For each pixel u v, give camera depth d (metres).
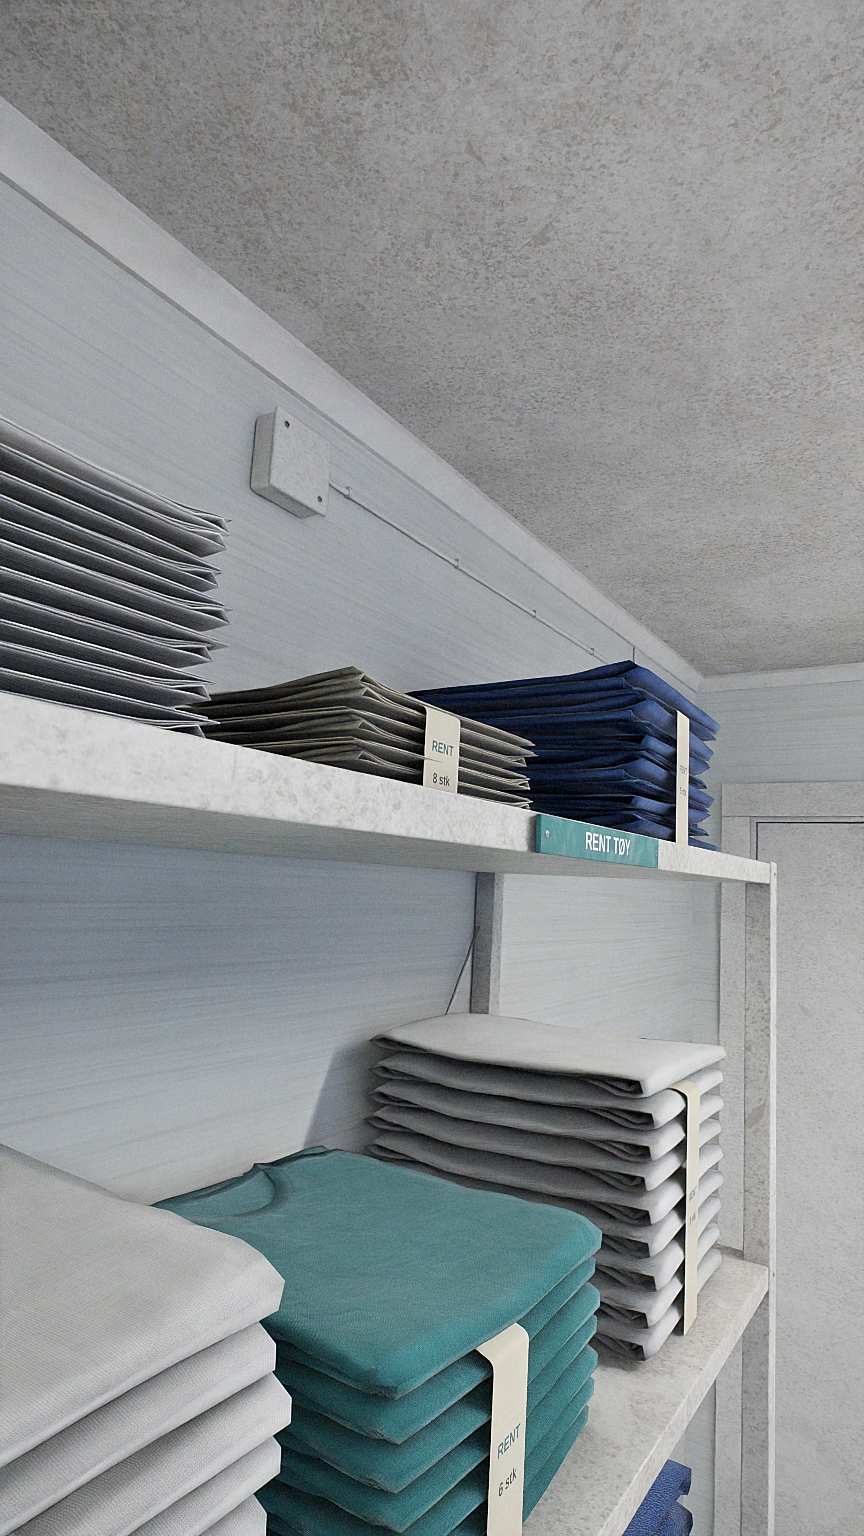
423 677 1.106
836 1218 1.816
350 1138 0.954
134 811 0.299
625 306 0.794
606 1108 0.769
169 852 0.755
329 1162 0.773
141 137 0.635
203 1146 0.777
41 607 0.349
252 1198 0.695
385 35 0.549
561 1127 0.789
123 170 0.667
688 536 1.295
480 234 0.715
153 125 0.624
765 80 0.565
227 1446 0.314
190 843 0.614
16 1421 0.260
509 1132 0.847
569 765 0.826
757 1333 0.928
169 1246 0.370
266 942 0.852
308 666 0.918
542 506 1.220
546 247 0.725
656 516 1.233
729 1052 1.973
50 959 0.656
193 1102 0.769
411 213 0.696
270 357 0.863
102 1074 0.691
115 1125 0.700
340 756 0.536
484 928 1.182
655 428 1.000
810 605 1.567
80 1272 0.352
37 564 0.353
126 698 0.379
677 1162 0.793
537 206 0.682
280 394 0.893
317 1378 0.462
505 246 0.727
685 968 2.012
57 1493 0.263
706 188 0.656
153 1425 0.291
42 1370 0.285
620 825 0.793
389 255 0.744
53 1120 0.654
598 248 0.723
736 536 1.286
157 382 0.758
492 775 0.672
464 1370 0.483
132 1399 0.300
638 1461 0.599
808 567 1.390
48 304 0.670
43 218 0.668
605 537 1.315
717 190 0.657
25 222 0.655
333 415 0.952
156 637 0.397
